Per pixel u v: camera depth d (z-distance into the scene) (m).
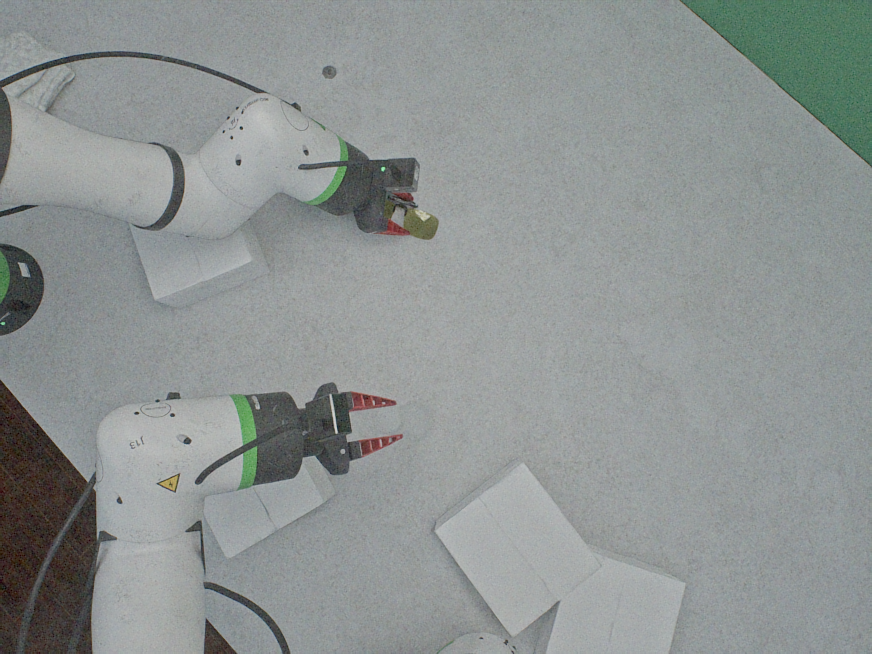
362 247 0.955
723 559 0.881
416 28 1.017
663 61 1.009
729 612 0.869
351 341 0.931
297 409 0.629
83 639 1.610
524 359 0.928
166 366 0.925
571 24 1.019
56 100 0.995
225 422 0.580
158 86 0.999
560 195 0.970
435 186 0.972
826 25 0.860
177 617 0.515
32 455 1.688
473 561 0.806
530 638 0.863
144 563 0.548
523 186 0.972
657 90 1.000
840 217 0.966
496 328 0.935
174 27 1.017
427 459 0.903
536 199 0.969
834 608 0.870
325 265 0.951
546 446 0.907
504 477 0.822
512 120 0.991
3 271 0.868
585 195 0.970
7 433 1.697
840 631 0.865
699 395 0.919
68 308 0.939
